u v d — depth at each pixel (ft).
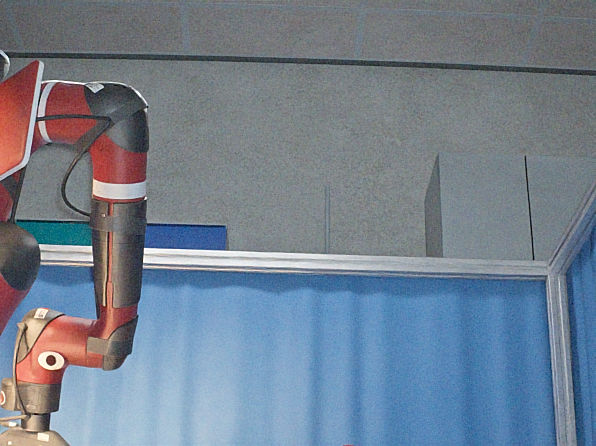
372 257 8.777
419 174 12.186
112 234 5.860
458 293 8.850
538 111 12.597
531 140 12.420
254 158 12.228
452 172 10.932
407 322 8.769
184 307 8.715
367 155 12.278
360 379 8.542
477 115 12.550
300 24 12.108
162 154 12.225
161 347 8.599
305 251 11.738
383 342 8.649
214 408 8.369
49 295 8.749
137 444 8.217
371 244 11.792
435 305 8.802
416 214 11.964
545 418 8.383
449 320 8.740
